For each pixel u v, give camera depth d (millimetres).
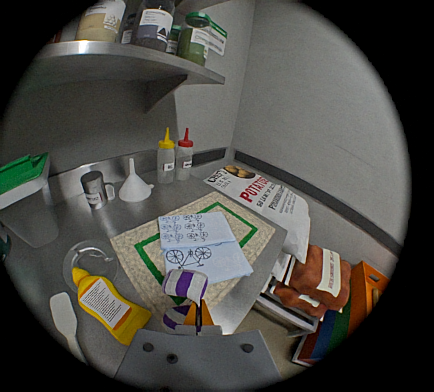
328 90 444
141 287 199
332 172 593
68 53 73
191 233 320
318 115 552
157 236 310
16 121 122
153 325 146
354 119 396
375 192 389
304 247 490
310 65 443
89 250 222
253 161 955
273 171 873
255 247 318
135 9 169
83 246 220
